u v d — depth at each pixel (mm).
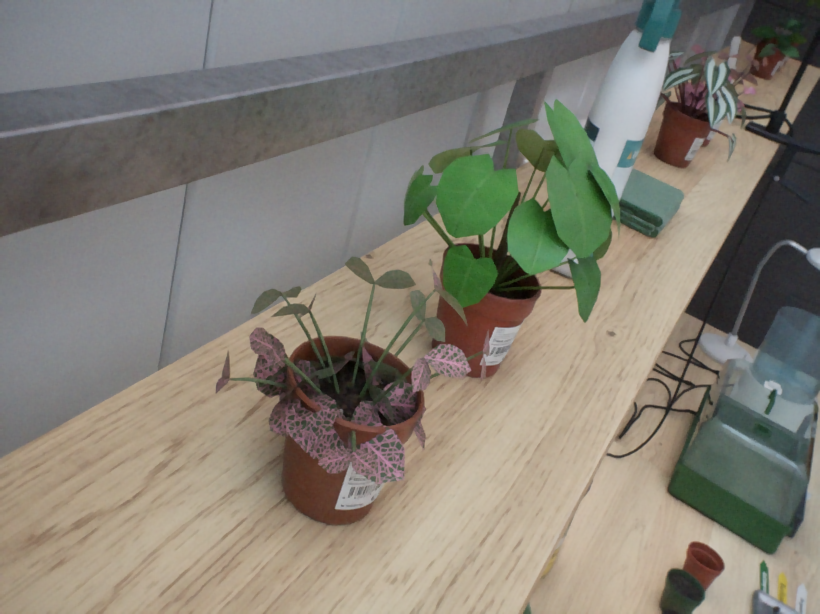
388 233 899
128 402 448
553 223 494
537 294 550
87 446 414
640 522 1779
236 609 363
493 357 560
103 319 535
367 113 578
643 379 642
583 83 1390
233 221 619
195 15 496
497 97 1033
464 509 458
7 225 344
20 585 345
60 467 399
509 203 483
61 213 366
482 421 531
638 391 633
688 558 1646
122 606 350
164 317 592
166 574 367
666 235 926
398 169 852
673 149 1157
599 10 1086
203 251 601
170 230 557
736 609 1656
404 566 411
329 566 397
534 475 502
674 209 950
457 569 420
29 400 508
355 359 432
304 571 390
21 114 342
